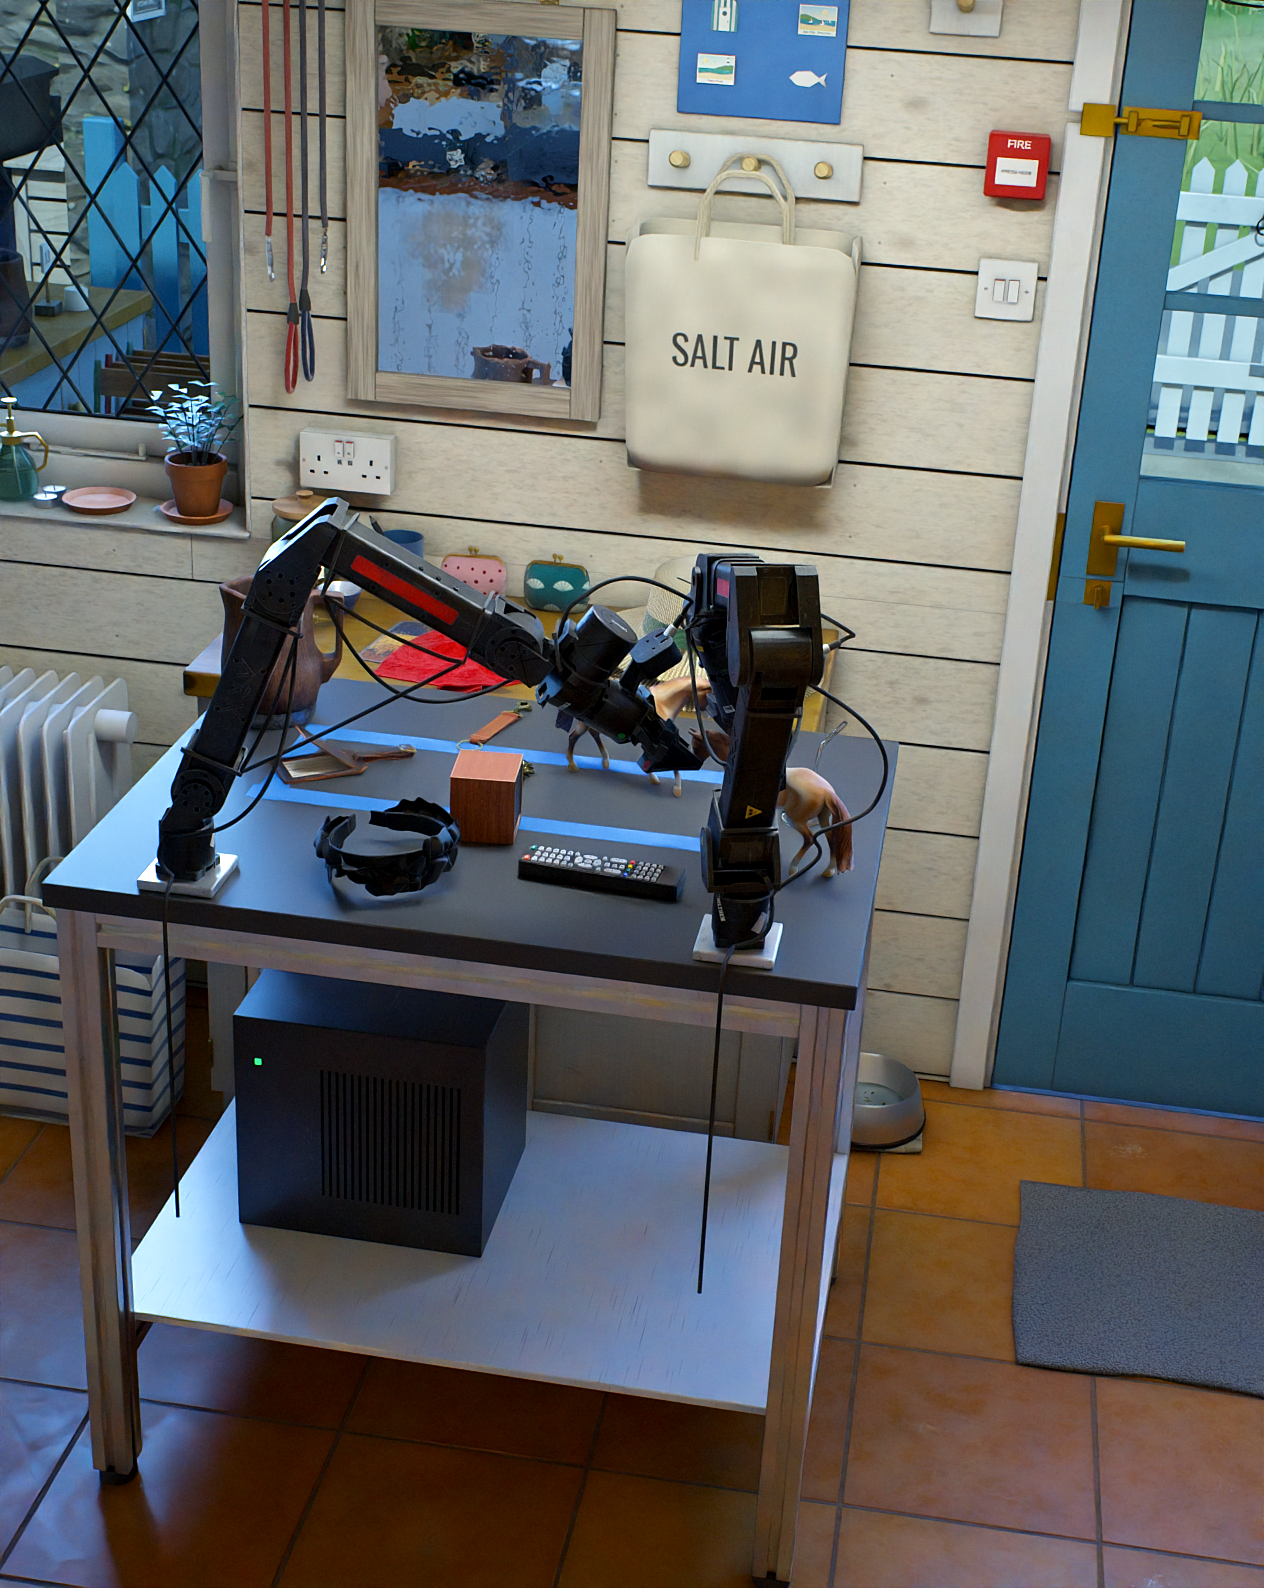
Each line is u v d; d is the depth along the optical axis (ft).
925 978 12.108
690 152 10.488
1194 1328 10.417
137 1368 9.019
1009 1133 11.901
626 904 8.050
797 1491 8.529
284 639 7.610
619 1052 10.927
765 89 10.355
